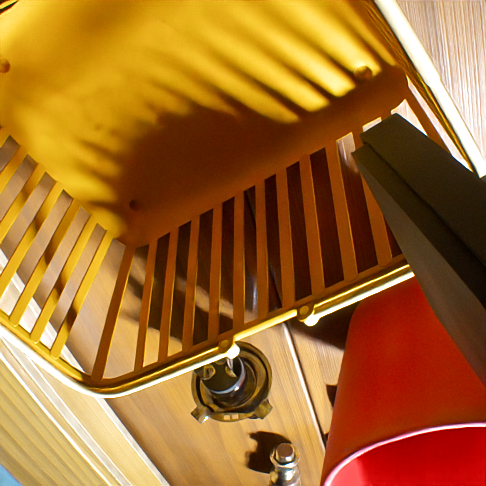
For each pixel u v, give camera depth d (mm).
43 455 338
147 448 411
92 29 221
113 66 230
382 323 266
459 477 285
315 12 211
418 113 208
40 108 244
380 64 220
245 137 247
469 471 284
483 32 212
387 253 186
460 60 221
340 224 206
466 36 214
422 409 214
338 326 317
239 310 212
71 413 330
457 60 221
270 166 248
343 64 223
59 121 247
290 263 210
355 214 271
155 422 388
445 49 218
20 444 333
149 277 258
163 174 261
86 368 358
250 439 392
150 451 413
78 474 349
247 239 284
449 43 217
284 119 240
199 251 291
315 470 413
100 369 237
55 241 245
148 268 262
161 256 295
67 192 259
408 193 60
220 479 431
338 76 226
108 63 229
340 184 217
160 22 218
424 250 59
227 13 214
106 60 229
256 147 249
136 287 310
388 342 253
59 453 334
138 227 277
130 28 220
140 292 312
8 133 241
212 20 216
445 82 227
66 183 259
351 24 212
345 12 209
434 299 76
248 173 253
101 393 231
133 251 274
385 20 135
